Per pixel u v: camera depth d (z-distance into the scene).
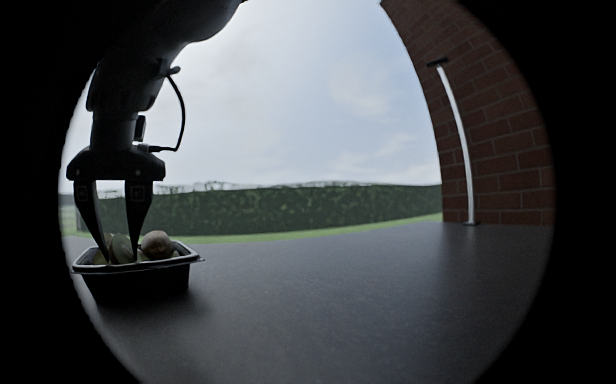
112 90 0.061
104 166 0.096
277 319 0.162
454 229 0.491
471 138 0.577
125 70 0.061
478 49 0.342
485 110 0.462
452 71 0.564
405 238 0.484
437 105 0.733
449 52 0.525
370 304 0.179
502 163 0.434
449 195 0.746
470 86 0.497
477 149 0.555
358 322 0.148
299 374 0.087
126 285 0.134
